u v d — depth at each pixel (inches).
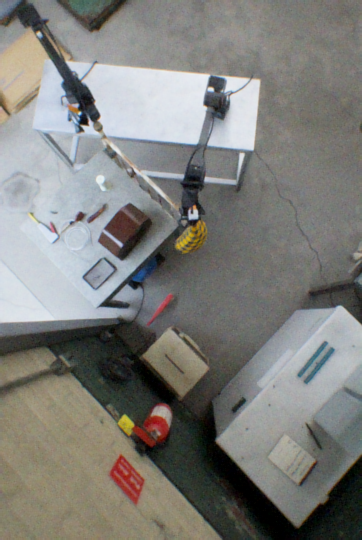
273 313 105.57
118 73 85.66
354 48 116.72
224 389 98.68
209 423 101.68
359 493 66.19
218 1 119.89
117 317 102.08
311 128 113.22
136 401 70.99
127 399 67.81
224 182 105.56
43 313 106.70
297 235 108.62
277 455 68.21
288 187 110.71
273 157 112.11
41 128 84.06
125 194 78.51
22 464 32.61
